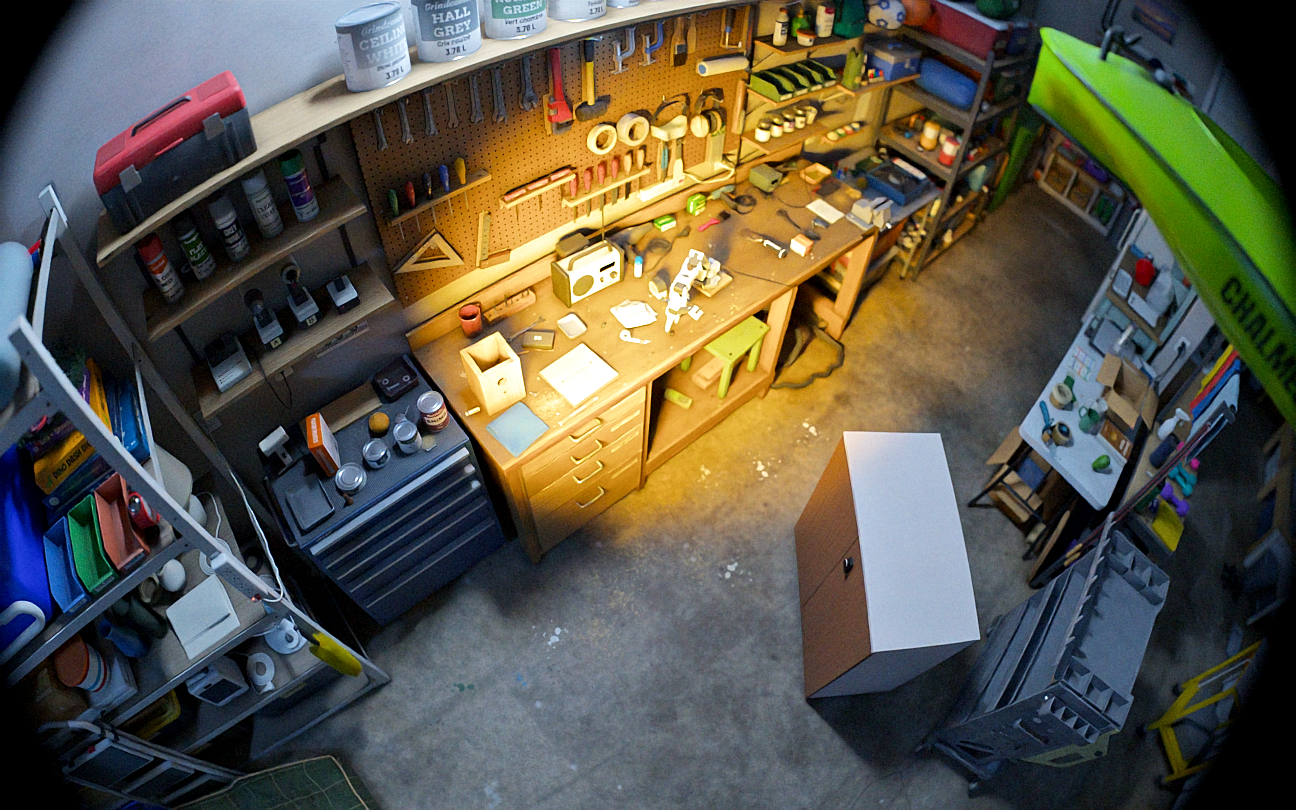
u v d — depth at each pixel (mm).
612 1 1593
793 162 2953
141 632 1420
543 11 1432
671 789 2121
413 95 1530
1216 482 2893
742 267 2495
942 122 3593
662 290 2345
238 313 1616
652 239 2575
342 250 1764
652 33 1915
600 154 2178
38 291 712
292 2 1121
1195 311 2141
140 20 843
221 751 1955
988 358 3481
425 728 2229
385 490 1854
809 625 2397
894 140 3367
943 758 2126
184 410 1575
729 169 2827
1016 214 4494
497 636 2496
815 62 2587
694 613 2581
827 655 2119
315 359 1953
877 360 3438
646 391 2331
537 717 2293
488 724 2263
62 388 719
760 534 2805
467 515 2268
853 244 2636
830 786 2101
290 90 1297
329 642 1714
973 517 2838
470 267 2132
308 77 1308
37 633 867
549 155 2026
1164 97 563
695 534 2804
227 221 1268
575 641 2498
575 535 2791
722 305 2362
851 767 2146
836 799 2064
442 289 2170
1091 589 1540
